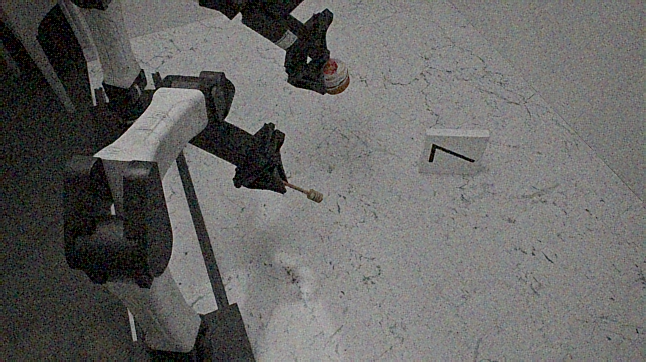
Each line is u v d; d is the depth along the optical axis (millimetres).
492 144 1126
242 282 927
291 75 874
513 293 907
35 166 2030
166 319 604
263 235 988
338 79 911
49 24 2623
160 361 707
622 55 956
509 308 889
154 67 1303
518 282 920
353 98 1222
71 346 1577
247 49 1343
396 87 1245
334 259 954
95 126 1140
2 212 1894
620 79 979
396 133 1150
